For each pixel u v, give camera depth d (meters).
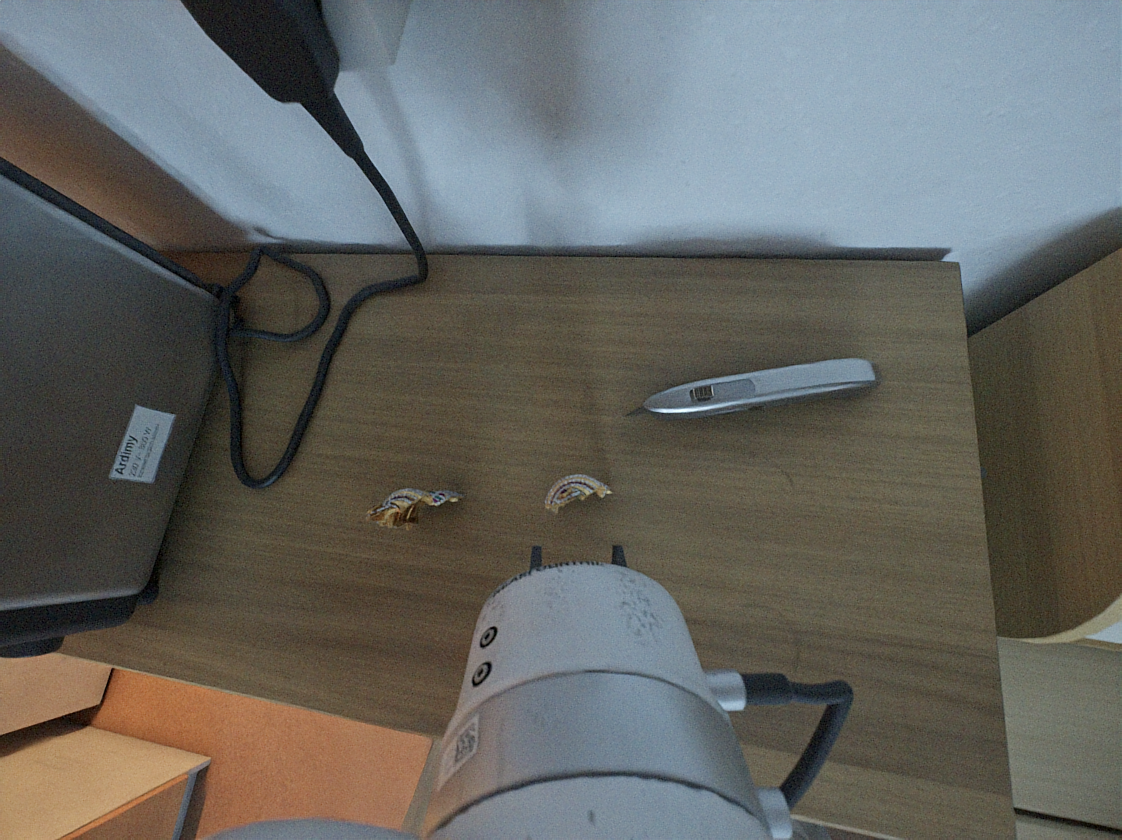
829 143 0.230
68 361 0.247
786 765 0.234
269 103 0.247
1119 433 0.234
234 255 0.384
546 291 0.328
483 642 0.127
